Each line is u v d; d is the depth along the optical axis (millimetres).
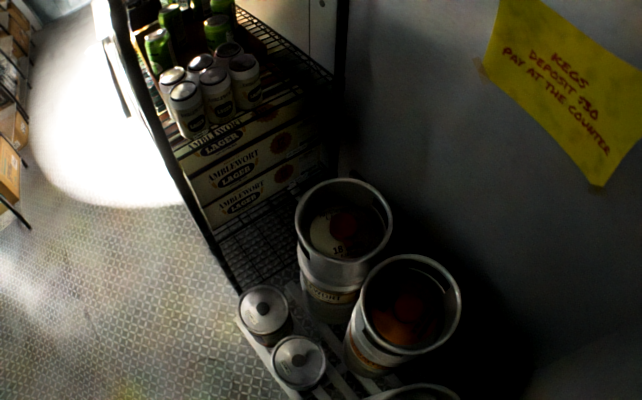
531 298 702
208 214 975
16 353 1262
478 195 718
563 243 552
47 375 1225
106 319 1468
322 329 1312
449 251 918
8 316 1364
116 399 1246
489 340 898
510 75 490
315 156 1103
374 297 857
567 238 538
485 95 565
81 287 1540
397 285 868
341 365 1276
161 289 1577
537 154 527
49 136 2135
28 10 3218
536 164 540
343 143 1107
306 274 1003
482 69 535
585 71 341
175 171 705
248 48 905
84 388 1234
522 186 595
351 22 754
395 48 691
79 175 1922
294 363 1012
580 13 296
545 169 525
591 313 515
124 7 380
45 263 1584
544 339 702
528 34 406
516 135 550
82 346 1365
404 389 670
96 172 1933
